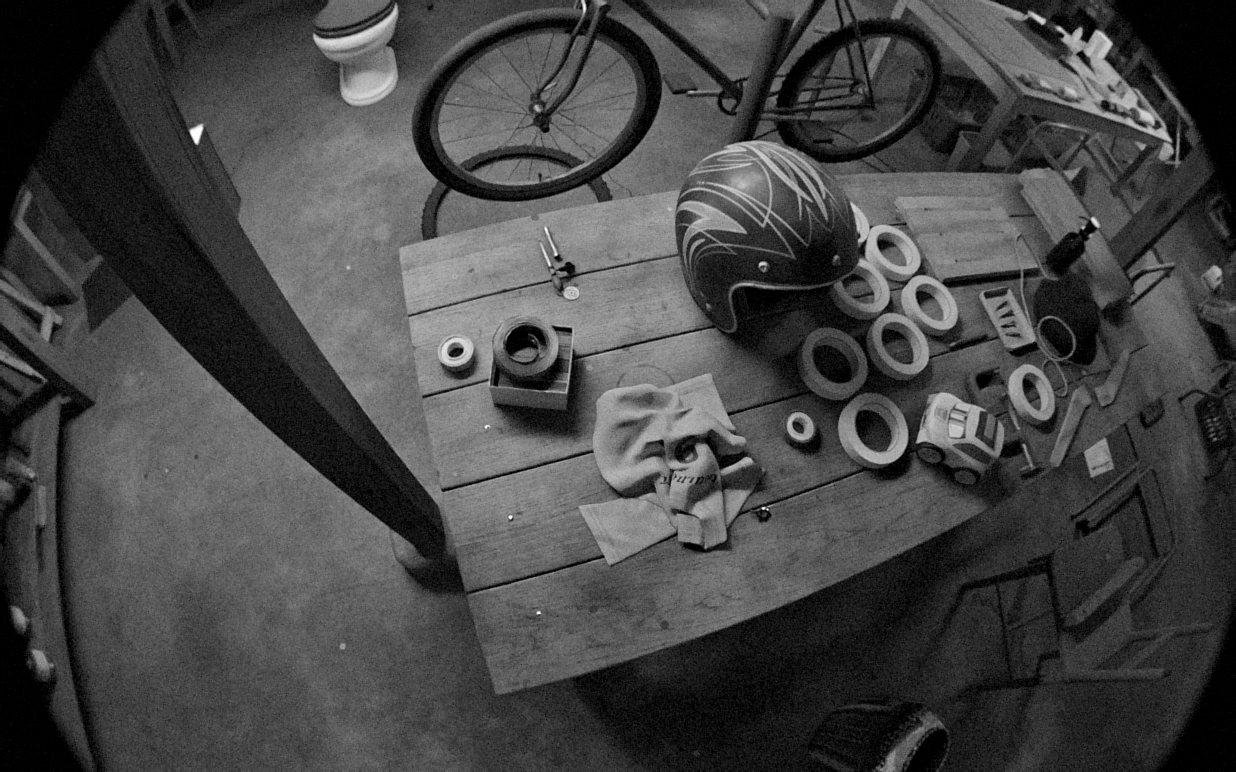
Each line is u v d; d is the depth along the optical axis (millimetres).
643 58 1269
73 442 1462
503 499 770
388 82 2144
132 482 1457
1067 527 1720
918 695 1471
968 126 2136
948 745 964
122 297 1701
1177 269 2554
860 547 789
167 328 410
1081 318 907
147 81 241
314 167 1994
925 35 1322
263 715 1273
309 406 636
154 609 1322
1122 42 3409
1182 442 1968
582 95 2242
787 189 679
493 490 773
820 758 1284
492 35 1079
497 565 737
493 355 764
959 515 821
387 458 970
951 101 2647
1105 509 1664
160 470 1490
